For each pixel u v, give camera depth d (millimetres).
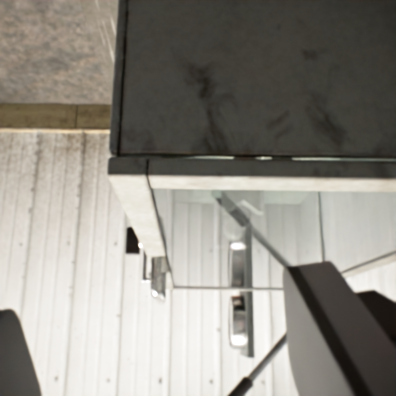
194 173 252
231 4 281
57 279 2217
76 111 2436
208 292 2197
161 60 271
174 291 2199
